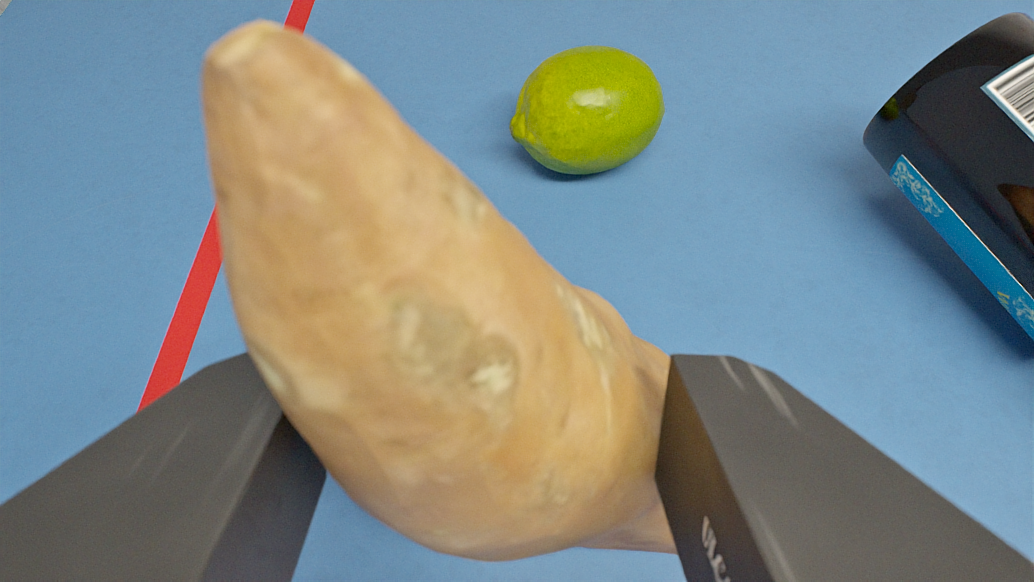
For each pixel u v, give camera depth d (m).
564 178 0.333
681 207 0.322
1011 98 0.240
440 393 0.065
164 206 0.330
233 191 0.052
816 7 0.397
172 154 0.348
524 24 0.395
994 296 0.293
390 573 0.240
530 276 0.074
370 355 0.060
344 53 0.386
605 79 0.290
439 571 0.240
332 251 0.054
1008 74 0.241
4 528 0.073
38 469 0.263
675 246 0.311
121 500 0.078
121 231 0.323
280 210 0.052
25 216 0.329
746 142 0.343
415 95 0.366
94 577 0.068
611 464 0.101
